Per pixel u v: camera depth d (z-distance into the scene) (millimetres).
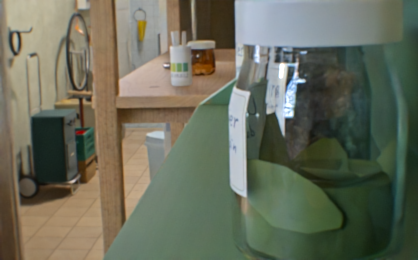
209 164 392
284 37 220
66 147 5030
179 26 1811
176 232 283
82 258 3888
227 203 320
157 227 290
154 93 1087
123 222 1110
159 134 4864
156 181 360
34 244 4121
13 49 4976
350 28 217
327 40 217
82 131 5584
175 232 283
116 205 1099
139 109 1100
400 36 232
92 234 4275
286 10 218
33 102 5537
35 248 4055
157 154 4823
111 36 1052
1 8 3531
